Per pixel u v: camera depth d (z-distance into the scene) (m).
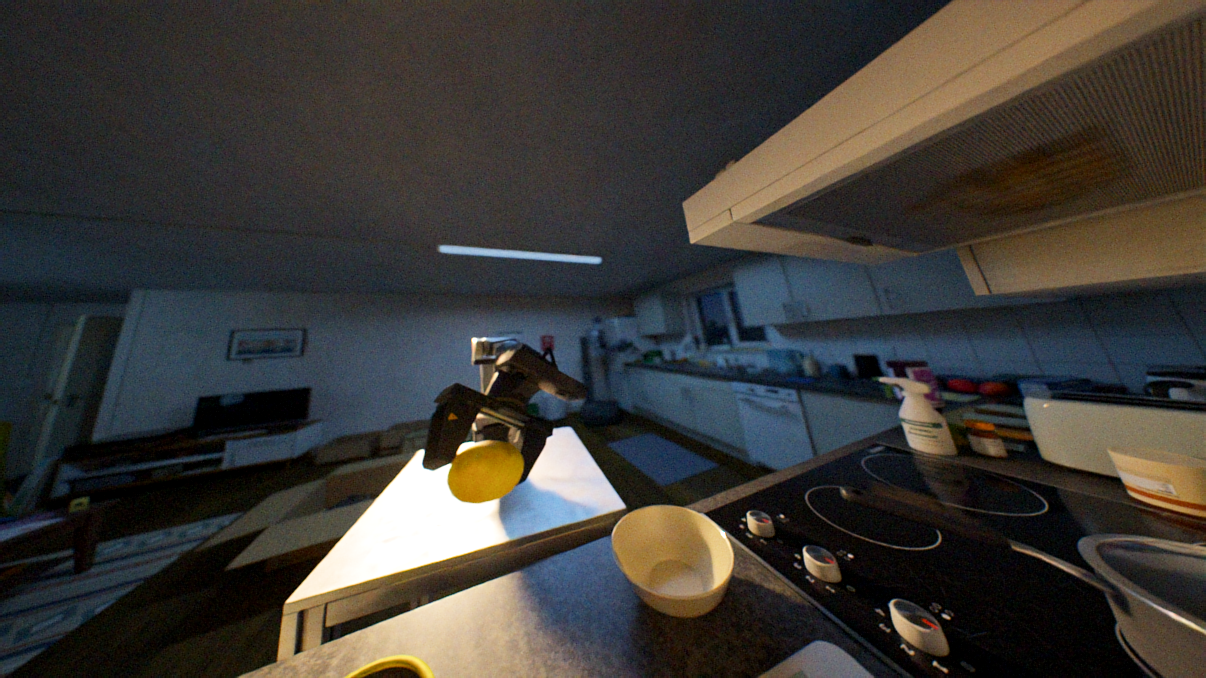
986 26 0.175
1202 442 0.407
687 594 0.301
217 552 1.288
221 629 0.915
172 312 2.408
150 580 1.142
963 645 0.240
